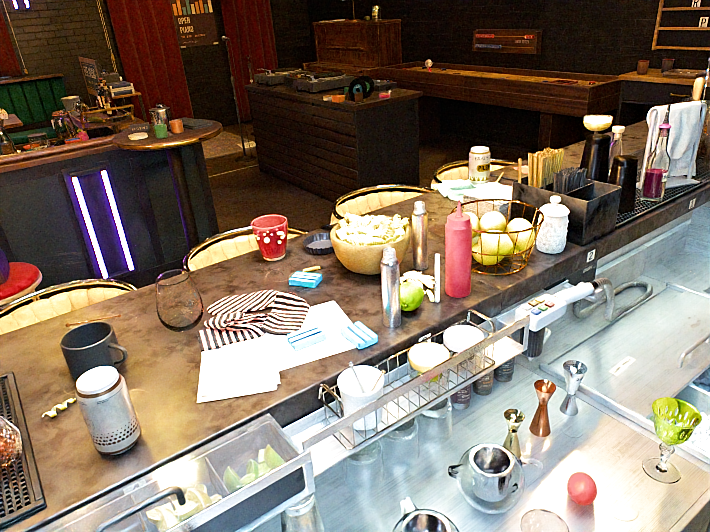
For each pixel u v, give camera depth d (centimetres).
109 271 338.6
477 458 101.5
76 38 662.7
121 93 611.2
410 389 89.4
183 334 106.7
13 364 101.6
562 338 146.0
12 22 621.1
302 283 120.3
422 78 583.7
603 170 148.4
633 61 459.1
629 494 101.1
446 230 106.7
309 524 89.2
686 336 140.0
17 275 279.7
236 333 104.9
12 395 91.6
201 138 279.9
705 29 405.2
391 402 95.9
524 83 481.4
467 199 150.2
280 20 805.3
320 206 474.0
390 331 102.6
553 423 118.5
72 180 306.1
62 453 80.0
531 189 135.4
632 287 167.0
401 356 100.8
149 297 121.4
